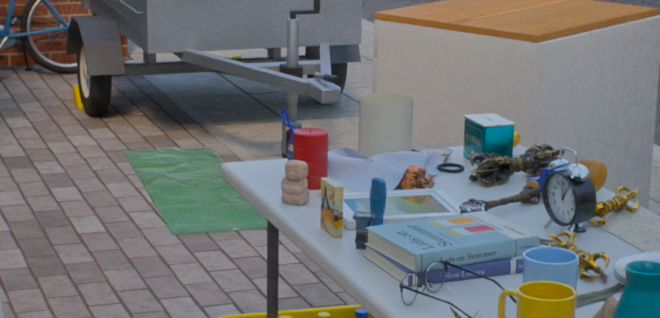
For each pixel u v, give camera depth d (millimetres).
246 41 6303
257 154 6207
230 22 6259
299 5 6344
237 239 5067
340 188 2585
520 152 3225
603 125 4823
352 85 7624
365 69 8054
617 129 4901
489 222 2522
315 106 7127
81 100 6919
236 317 3657
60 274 4690
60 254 4879
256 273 4724
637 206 2791
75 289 4556
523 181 2993
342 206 2595
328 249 2542
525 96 4513
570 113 4646
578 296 2323
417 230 2471
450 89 4687
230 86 7551
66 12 8007
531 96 4500
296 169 2780
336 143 6417
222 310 4397
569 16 4818
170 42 6193
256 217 5316
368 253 2495
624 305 1862
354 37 6463
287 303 4463
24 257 4848
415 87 4773
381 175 2939
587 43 4652
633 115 4970
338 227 2601
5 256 4848
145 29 6178
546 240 2605
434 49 4698
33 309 4377
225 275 4703
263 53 8464
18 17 7754
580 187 2601
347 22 6435
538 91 4481
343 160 2992
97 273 4699
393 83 4827
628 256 2441
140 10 6242
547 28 4580
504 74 4547
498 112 4586
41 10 7959
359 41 6475
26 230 5129
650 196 5679
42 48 8009
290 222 2697
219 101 7198
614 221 2724
